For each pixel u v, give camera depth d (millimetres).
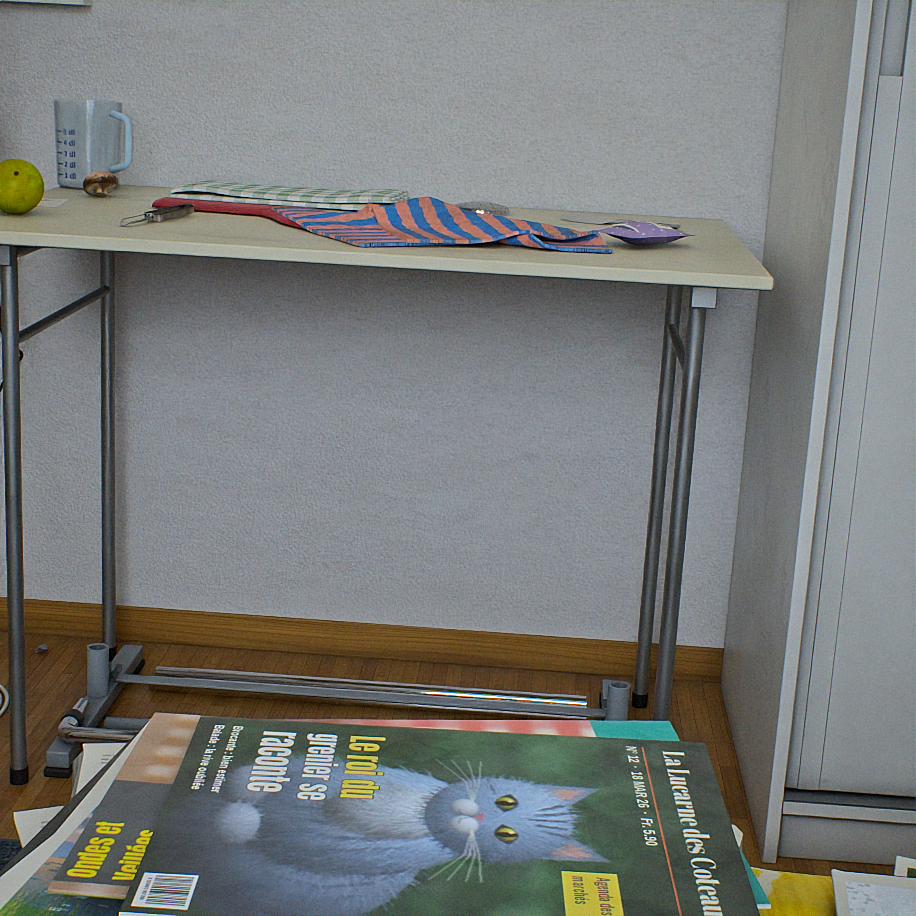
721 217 2454
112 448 2510
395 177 2471
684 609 2616
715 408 2529
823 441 1922
